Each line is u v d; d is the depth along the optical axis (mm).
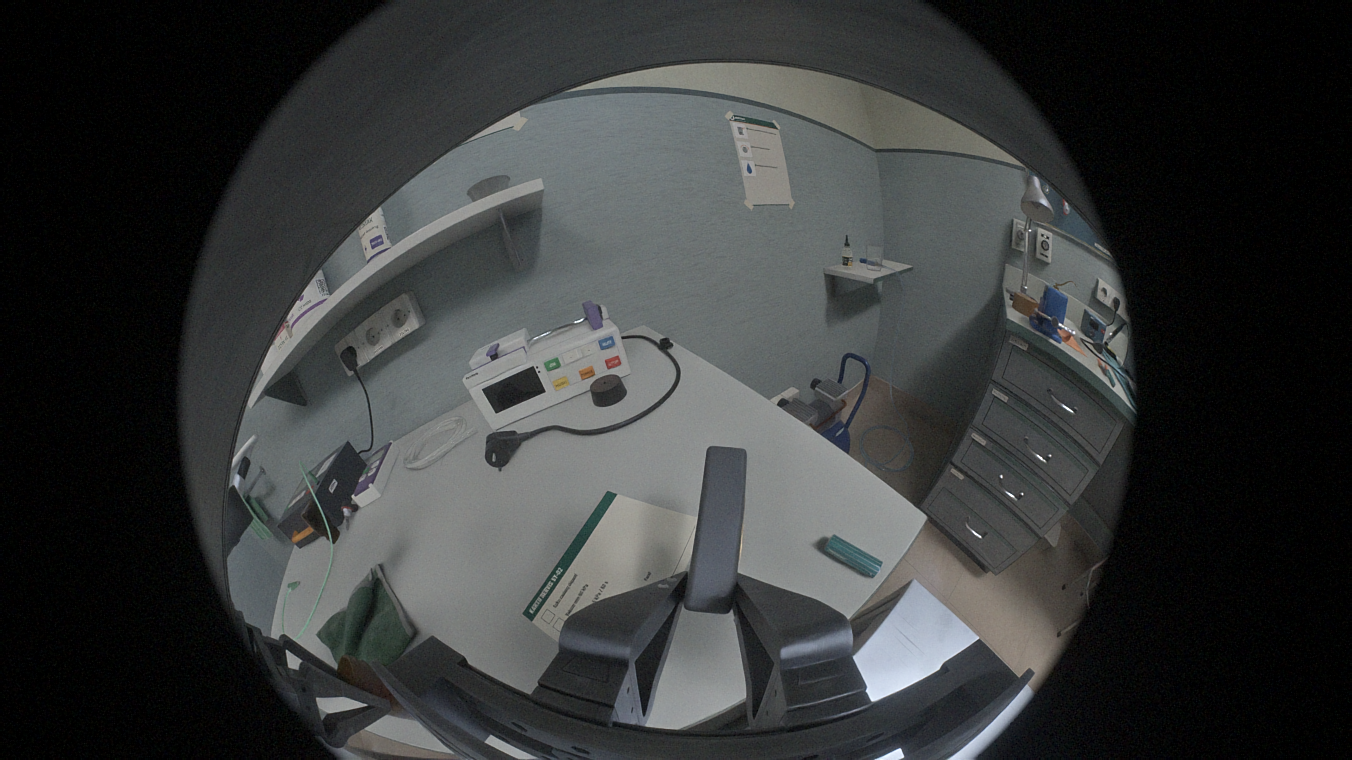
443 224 280
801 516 193
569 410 409
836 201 732
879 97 422
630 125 414
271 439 225
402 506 289
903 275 949
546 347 413
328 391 345
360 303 334
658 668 64
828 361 1116
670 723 86
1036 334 170
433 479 333
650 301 650
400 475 359
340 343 312
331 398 355
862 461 1070
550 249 498
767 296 795
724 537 99
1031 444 225
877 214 859
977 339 659
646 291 633
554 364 394
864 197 779
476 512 267
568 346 394
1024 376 238
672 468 273
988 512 373
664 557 194
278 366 165
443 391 518
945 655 74
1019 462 267
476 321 494
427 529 249
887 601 196
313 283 199
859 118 560
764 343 878
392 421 474
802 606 56
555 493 275
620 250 561
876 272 732
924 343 982
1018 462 270
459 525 252
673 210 560
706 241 631
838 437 895
